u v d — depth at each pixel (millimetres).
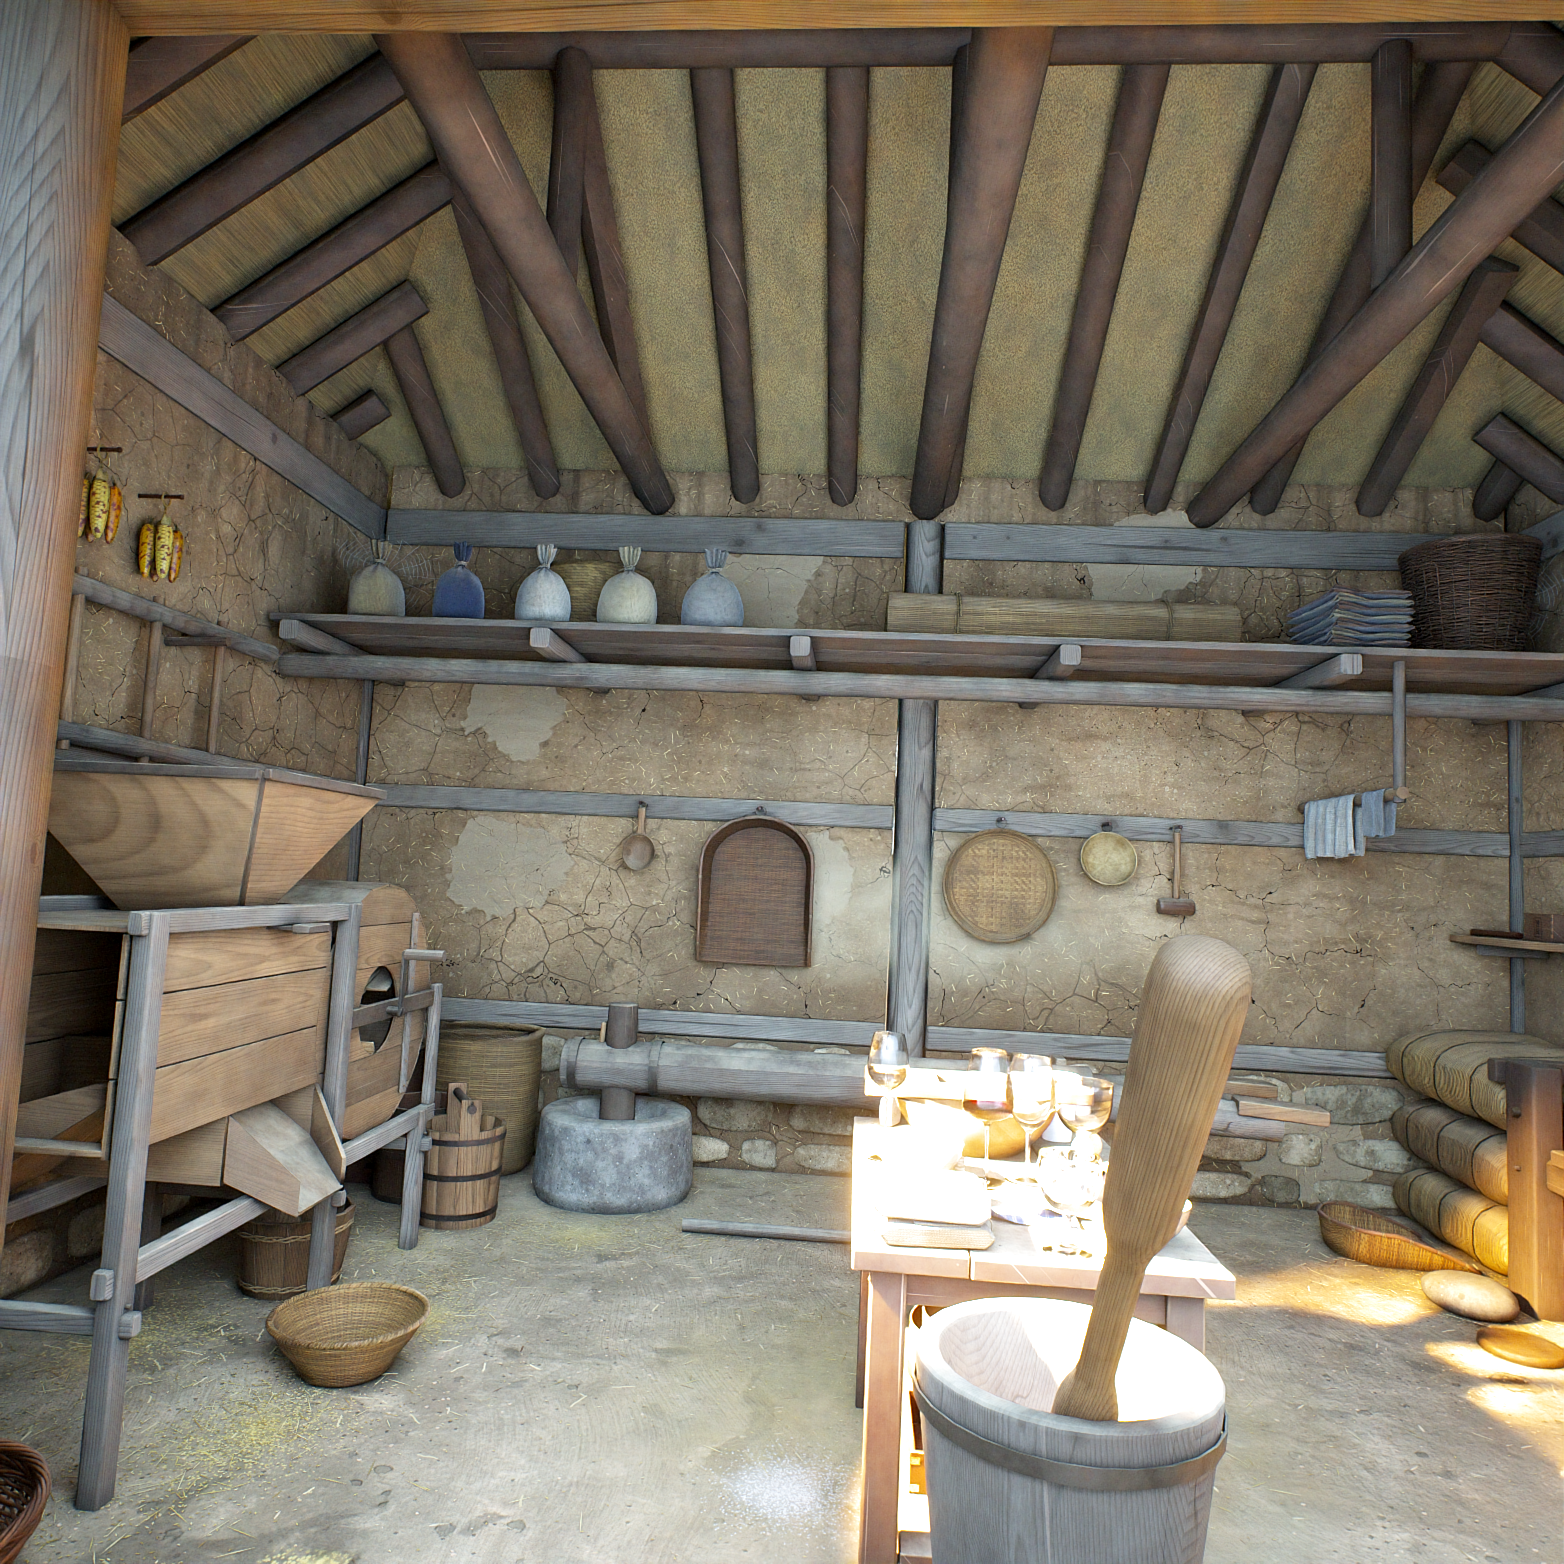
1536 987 3912
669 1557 1781
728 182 3340
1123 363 3873
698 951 4124
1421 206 3343
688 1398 2323
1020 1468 1172
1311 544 4203
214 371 3353
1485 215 2277
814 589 4346
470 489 4501
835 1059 3724
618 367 3909
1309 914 4093
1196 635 3643
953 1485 1246
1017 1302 1502
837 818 4240
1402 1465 2191
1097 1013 4116
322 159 3193
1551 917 3475
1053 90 3153
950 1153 1908
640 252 3666
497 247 2580
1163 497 4215
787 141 3330
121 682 2979
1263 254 3506
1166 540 4245
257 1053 2355
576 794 4325
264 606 3668
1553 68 2752
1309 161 3260
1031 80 1960
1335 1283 3216
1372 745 4132
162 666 3150
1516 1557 1897
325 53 2911
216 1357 2401
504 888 4327
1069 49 2867
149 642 2964
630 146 3379
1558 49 2741
